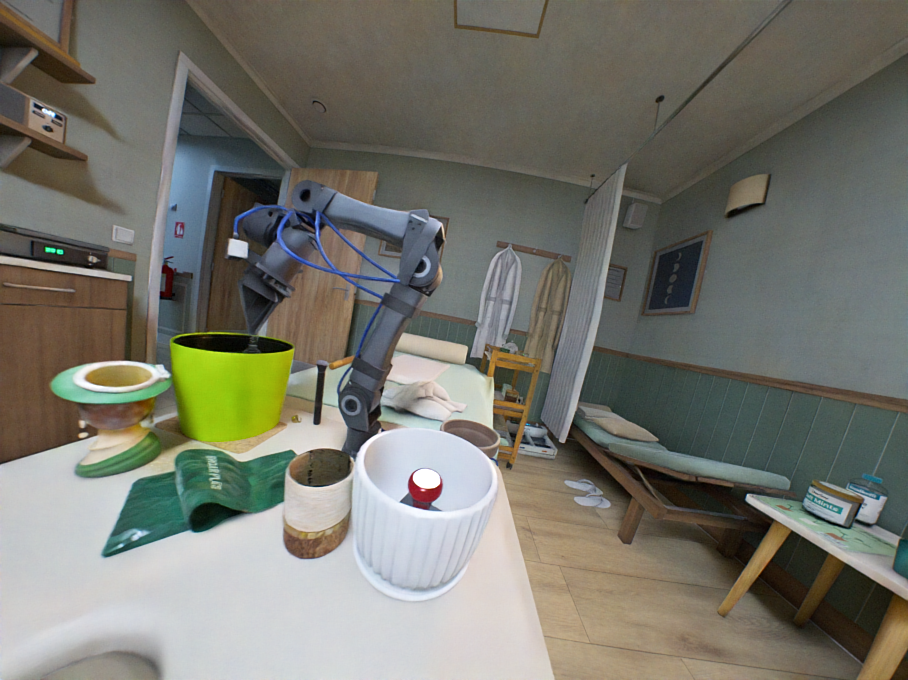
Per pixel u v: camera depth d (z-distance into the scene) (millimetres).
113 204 967
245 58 1321
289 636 160
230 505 233
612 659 561
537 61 1113
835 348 804
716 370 1244
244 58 1319
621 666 547
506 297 2057
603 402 2119
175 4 981
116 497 227
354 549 228
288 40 1194
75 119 802
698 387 1348
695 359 1408
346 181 1918
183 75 1081
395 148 2026
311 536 214
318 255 1999
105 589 156
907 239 672
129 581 164
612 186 1501
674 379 1533
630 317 2039
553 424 1744
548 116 1423
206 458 274
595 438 1455
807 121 977
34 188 750
